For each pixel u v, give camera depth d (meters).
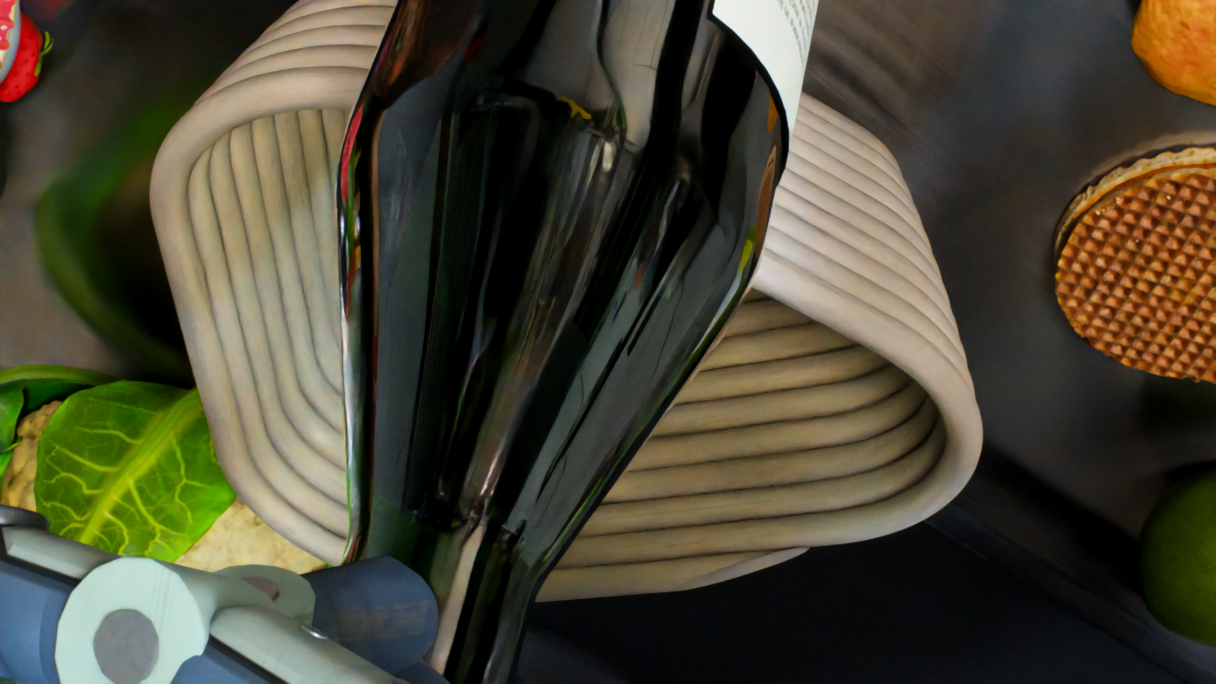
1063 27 0.462
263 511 0.540
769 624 0.750
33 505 0.611
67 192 0.603
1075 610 0.661
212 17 0.520
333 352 0.552
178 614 0.134
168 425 0.601
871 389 0.507
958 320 0.569
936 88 0.490
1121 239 0.512
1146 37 0.439
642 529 0.537
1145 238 0.509
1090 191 0.507
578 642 0.796
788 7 0.295
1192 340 0.541
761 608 0.740
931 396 0.440
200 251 0.456
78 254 0.632
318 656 0.132
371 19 0.409
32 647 0.139
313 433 0.553
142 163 0.582
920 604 0.714
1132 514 0.639
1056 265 0.534
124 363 0.685
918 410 0.487
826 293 0.418
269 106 0.393
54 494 0.598
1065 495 0.637
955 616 0.717
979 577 0.689
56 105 0.566
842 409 0.515
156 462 0.596
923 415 0.482
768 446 0.522
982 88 0.486
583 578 0.538
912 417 0.489
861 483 0.500
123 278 0.639
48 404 0.678
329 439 0.557
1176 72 0.443
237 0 0.513
